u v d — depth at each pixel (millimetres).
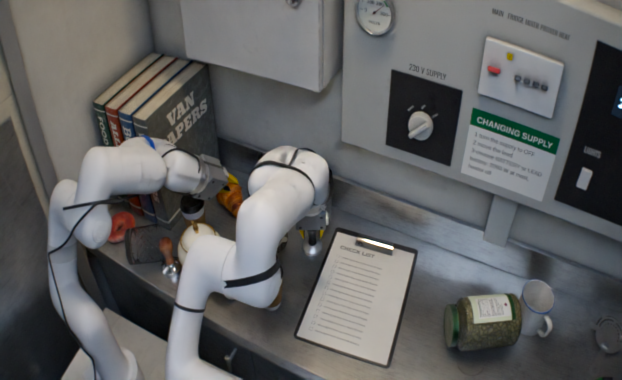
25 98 903
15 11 817
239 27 953
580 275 1032
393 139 1006
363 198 1240
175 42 1272
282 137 1277
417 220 1194
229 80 1256
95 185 764
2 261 933
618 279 986
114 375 927
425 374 958
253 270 733
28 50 885
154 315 1276
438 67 872
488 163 927
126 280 1246
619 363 920
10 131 892
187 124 1203
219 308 1078
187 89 1164
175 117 1147
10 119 884
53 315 1141
